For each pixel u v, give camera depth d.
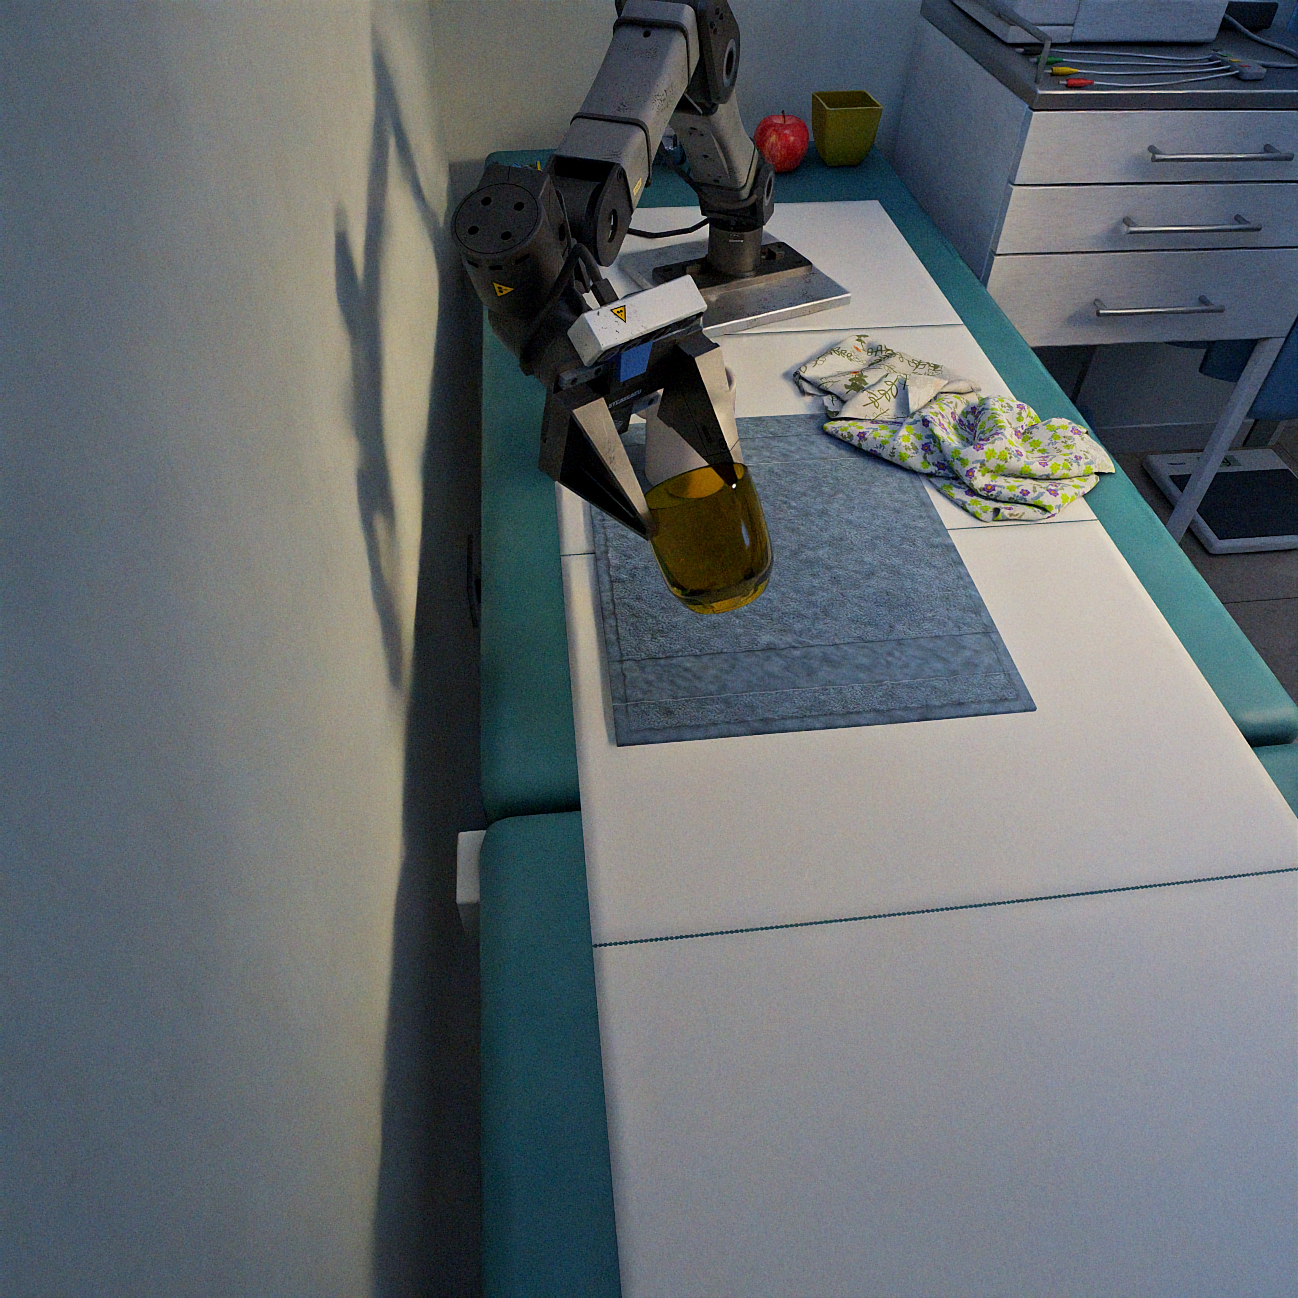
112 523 0.279
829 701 0.726
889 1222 0.490
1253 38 1.286
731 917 0.608
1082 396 1.951
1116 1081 0.539
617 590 0.807
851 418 0.975
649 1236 0.485
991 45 1.245
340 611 0.564
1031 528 0.874
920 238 1.294
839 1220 0.491
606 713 0.722
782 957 0.590
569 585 0.817
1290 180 1.241
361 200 0.732
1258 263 1.313
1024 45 1.248
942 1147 0.515
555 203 0.616
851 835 0.650
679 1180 0.504
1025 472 0.891
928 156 1.446
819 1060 0.547
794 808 0.665
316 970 0.454
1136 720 0.720
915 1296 0.467
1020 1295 0.467
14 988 0.212
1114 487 0.918
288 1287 0.374
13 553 0.226
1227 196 1.237
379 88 0.862
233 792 0.363
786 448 0.949
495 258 0.586
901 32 1.493
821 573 0.824
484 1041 0.563
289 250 0.505
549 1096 0.533
